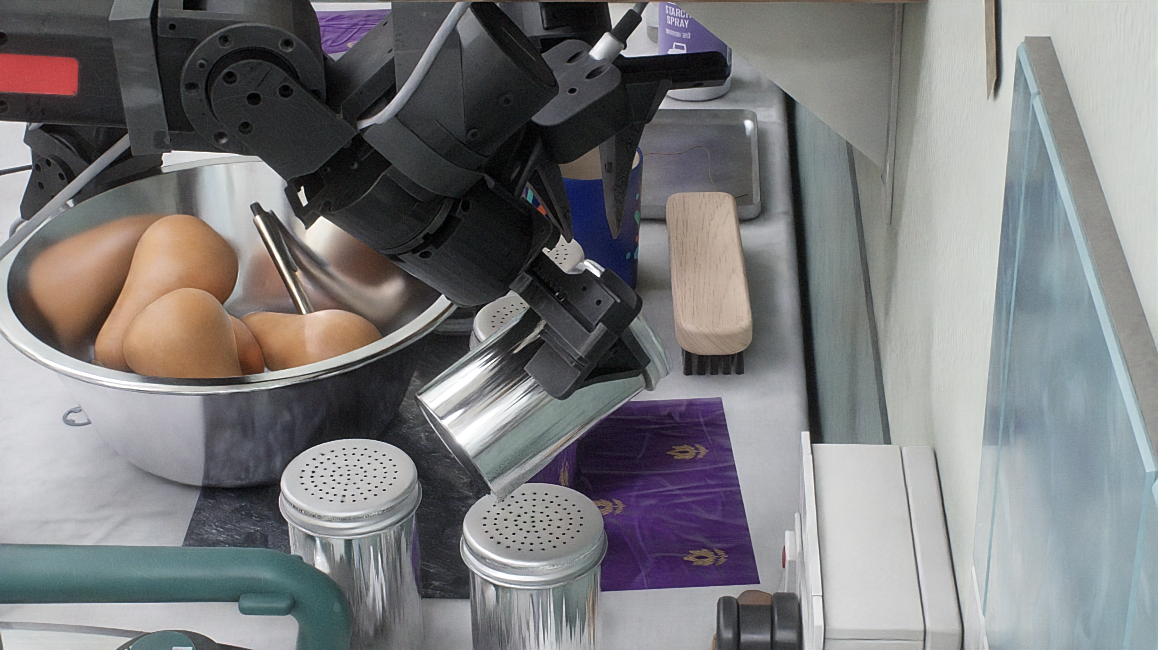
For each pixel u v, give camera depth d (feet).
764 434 4.585
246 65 2.966
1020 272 1.686
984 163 2.101
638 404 4.691
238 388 4.043
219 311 4.347
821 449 2.496
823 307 4.648
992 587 1.828
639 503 4.377
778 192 5.532
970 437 2.187
